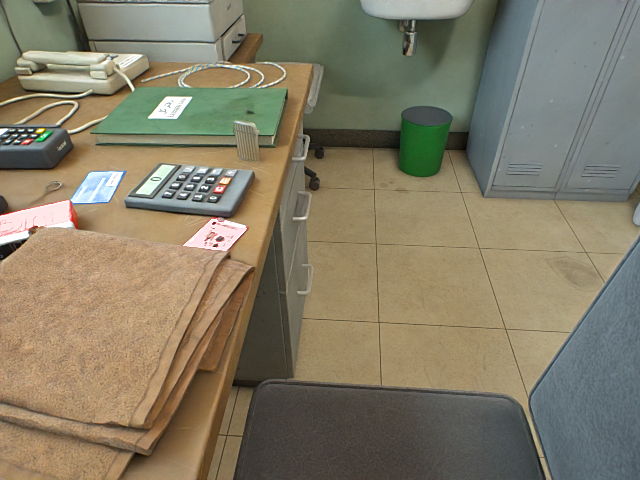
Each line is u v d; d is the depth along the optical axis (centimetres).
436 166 208.7
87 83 88.0
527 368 126.4
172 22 112.8
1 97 88.9
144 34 115.2
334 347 132.5
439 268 159.8
